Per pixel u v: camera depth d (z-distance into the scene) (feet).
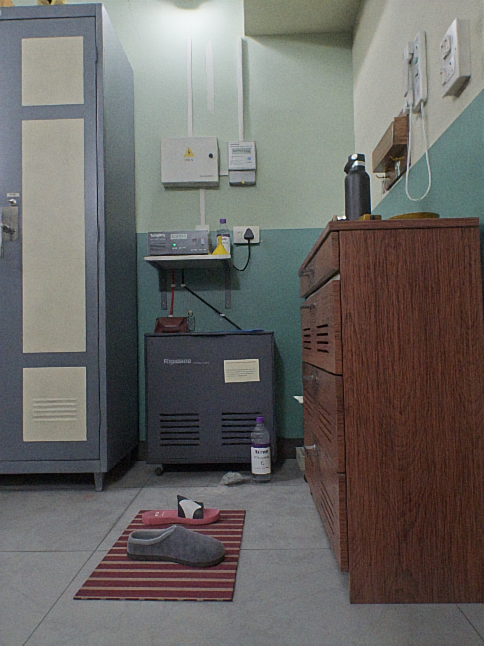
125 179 7.514
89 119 6.463
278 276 8.070
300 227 8.092
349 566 3.568
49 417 6.317
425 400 3.596
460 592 3.536
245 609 3.518
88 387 6.325
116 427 6.733
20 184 6.456
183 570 4.096
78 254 6.390
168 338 6.995
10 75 6.518
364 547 3.568
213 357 6.966
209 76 8.235
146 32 8.296
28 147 6.465
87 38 6.507
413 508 3.569
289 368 8.006
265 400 6.922
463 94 3.964
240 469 7.334
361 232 3.658
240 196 8.140
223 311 8.074
